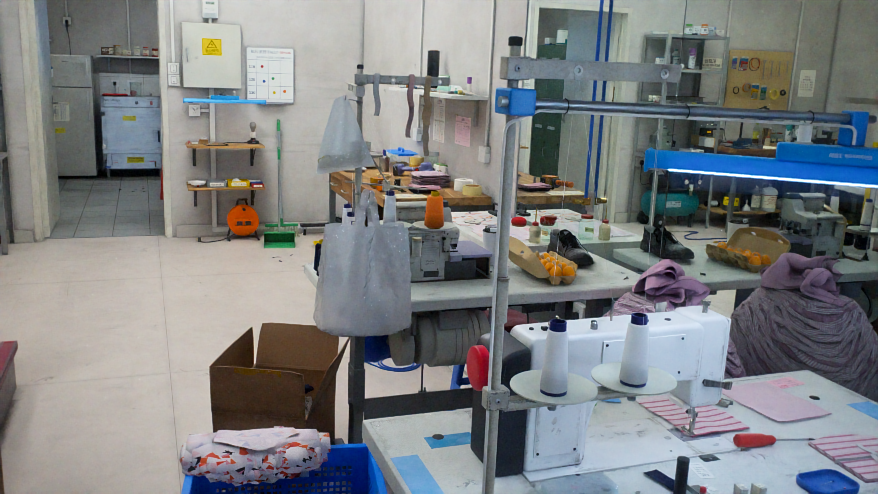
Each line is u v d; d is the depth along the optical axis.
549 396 1.232
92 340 4.269
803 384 1.992
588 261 3.059
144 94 10.225
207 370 3.922
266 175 6.892
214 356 4.108
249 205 6.901
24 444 3.119
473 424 1.559
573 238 3.173
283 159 6.910
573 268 2.867
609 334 1.508
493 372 1.203
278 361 3.222
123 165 9.830
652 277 2.463
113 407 3.474
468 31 4.694
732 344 2.395
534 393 1.241
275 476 1.950
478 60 4.571
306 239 6.858
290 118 6.853
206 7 6.381
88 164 9.602
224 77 6.464
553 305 3.587
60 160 9.491
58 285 5.242
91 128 9.526
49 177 6.660
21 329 4.394
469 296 2.644
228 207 6.845
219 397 2.764
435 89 4.803
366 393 3.722
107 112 9.595
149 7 10.028
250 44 6.611
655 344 1.543
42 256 5.960
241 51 6.600
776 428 1.736
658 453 1.596
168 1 6.335
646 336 1.267
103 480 2.879
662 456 1.584
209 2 6.380
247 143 6.669
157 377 3.814
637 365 1.271
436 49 5.215
